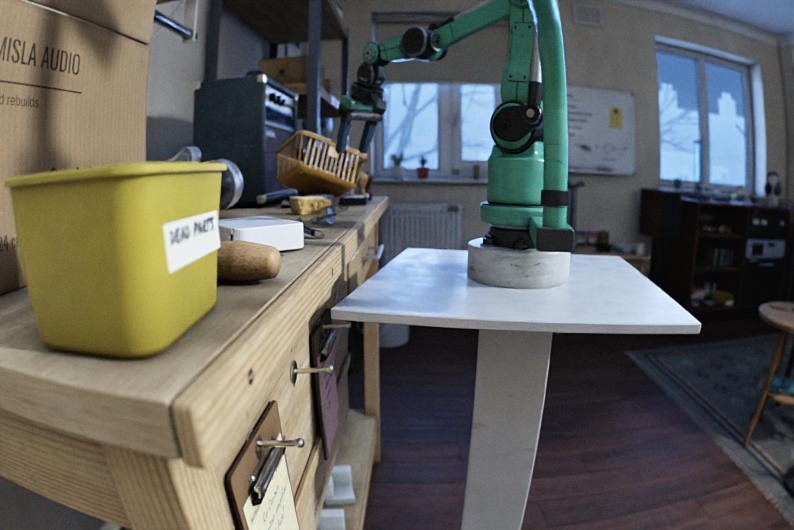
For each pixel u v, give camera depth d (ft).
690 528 3.164
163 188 0.592
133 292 0.569
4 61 0.799
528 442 2.044
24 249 0.546
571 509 3.897
